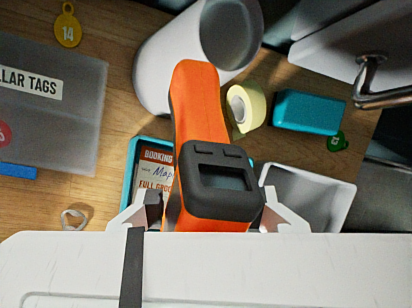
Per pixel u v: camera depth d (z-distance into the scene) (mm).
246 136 414
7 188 364
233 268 119
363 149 467
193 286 116
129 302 102
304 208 470
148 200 168
